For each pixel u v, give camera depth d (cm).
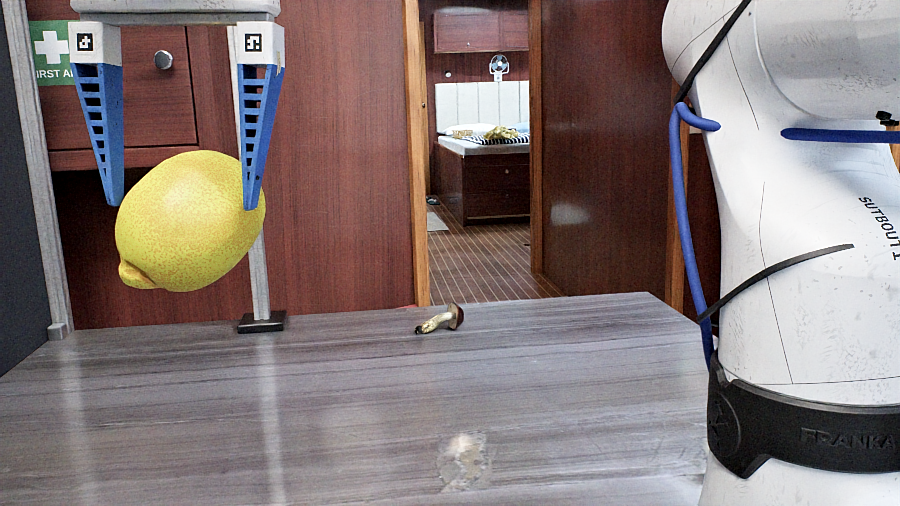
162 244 38.8
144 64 103.8
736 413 38.8
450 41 707.8
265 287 95.2
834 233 34.7
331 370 80.3
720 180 39.3
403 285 130.7
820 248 34.6
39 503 55.1
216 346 89.6
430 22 727.8
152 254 38.9
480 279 403.1
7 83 87.4
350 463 59.5
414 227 127.7
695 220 238.4
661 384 73.2
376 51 121.7
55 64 102.4
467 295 371.6
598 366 78.7
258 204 42.2
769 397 37.0
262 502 54.1
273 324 94.3
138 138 105.9
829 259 34.4
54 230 93.7
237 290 127.3
